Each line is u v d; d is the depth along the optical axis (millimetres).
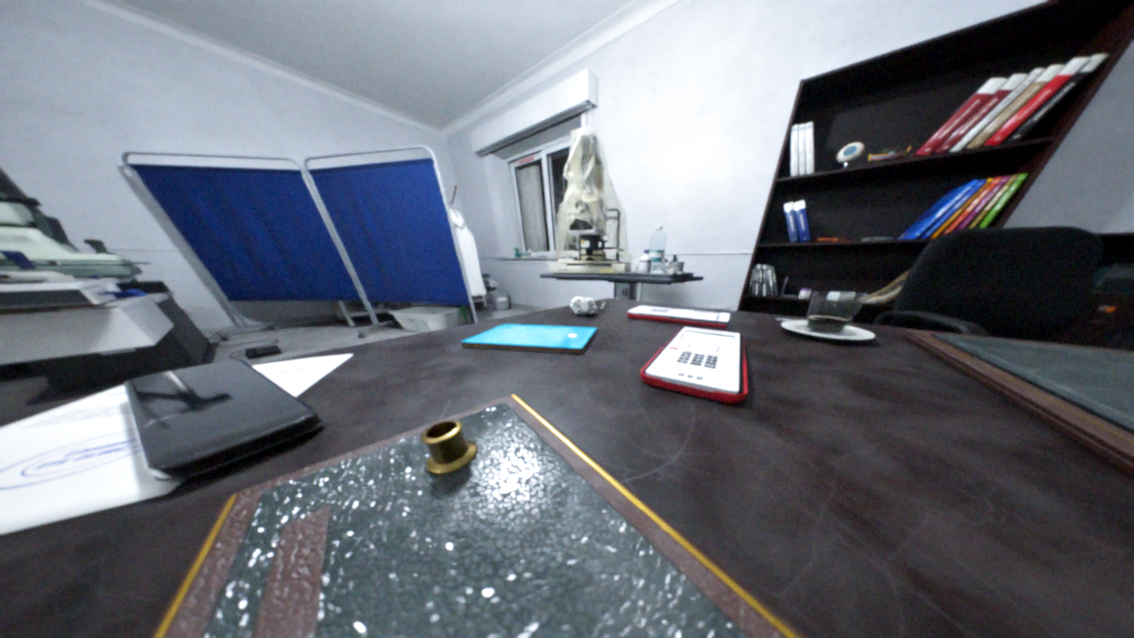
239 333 2356
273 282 2117
